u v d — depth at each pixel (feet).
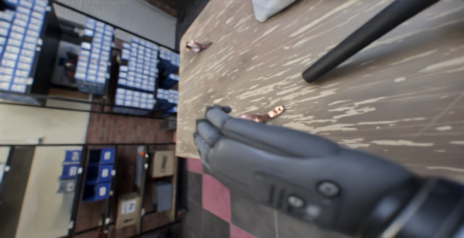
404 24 0.483
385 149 0.484
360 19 0.572
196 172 6.363
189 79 1.695
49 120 6.075
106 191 4.961
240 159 0.278
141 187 5.756
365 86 0.539
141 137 7.752
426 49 0.444
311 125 0.662
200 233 5.645
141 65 6.262
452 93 0.402
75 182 4.506
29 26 4.373
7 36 4.071
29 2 4.438
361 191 0.182
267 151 0.257
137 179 6.354
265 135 0.256
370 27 0.433
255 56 0.964
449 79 0.408
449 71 0.410
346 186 0.189
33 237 5.373
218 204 5.052
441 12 0.431
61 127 6.263
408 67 0.467
